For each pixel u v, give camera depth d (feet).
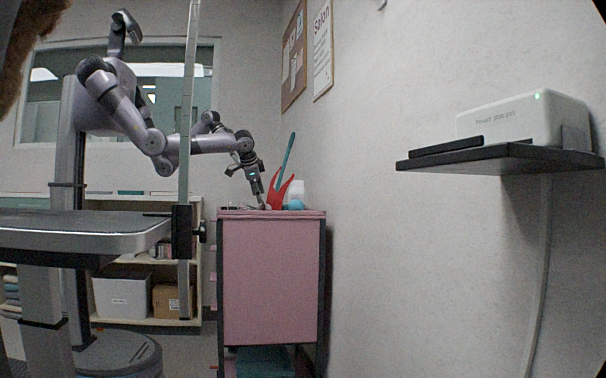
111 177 8.322
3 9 0.395
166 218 2.728
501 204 1.894
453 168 1.511
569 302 1.319
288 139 8.062
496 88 1.911
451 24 2.302
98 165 8.264
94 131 4.355
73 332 4.220
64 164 4.297
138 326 7.379
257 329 4.614
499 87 1.883
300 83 6.828
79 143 4.500
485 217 2.032
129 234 1.689
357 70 4.112
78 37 8.154
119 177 8.360
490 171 1.601
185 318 2.940
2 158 7.725
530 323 1.525
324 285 5.225
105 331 5.082
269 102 9.056
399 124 3.143
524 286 1.660
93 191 7.907
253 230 4.629
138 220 2.413
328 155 5.188
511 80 1.775
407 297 2.917
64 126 4.305
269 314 4.646
